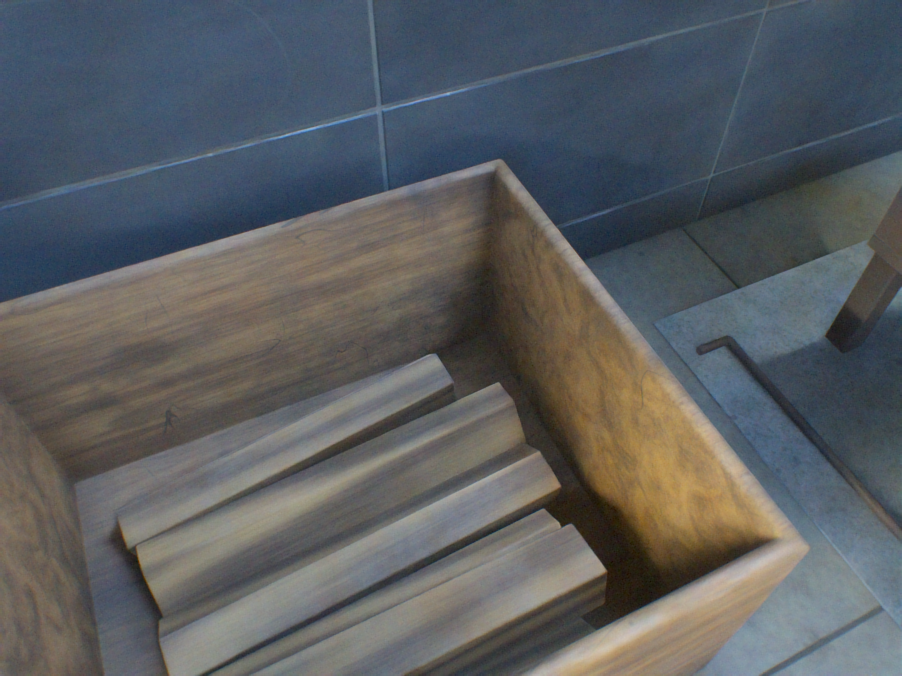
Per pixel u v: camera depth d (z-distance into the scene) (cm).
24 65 48.6
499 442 68.9
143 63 51.8
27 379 58.8
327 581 59.1
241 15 52.4
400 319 73.9
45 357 58.0
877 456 74.5
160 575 58.6
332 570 59.5
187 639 55.9
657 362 51.7
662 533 58.1
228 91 56.0
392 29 58.3
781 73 82.8
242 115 57.9
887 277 73.6
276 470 62.8
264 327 66.3
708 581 41.9
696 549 53.8
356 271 66.4
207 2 50.8
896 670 61.9
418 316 74.8
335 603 58.4
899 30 86.7
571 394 65.7
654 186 87.3
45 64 49.1
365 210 61.7
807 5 76.9
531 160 75.3
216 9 51.4
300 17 54.4
